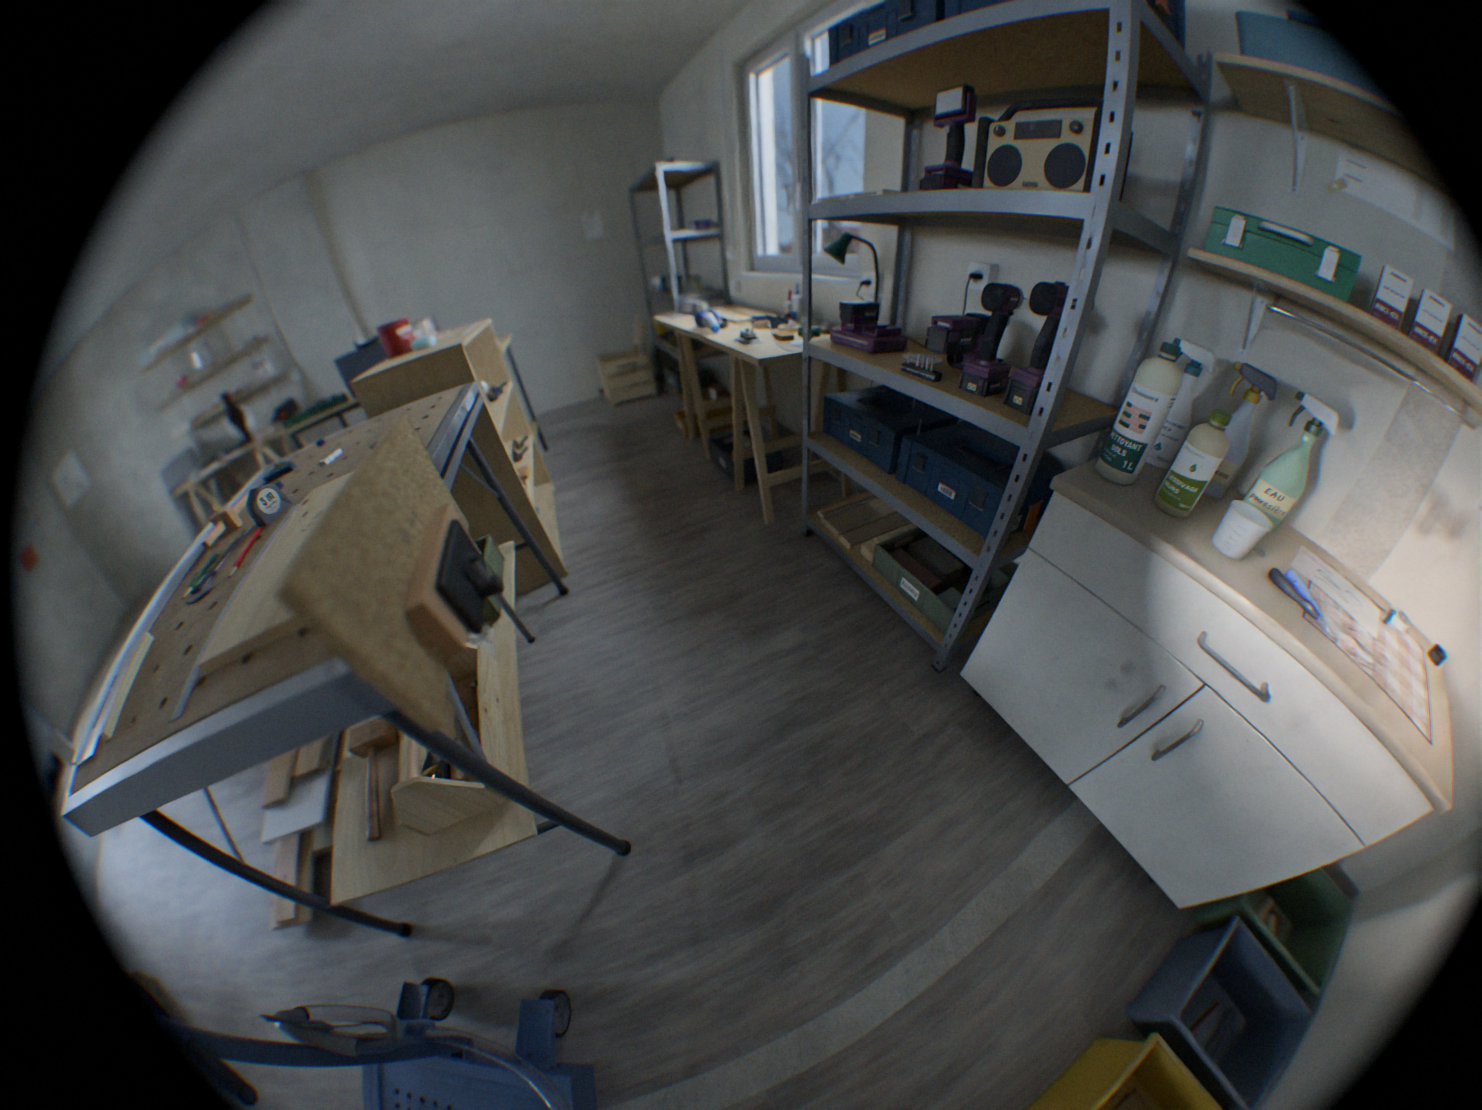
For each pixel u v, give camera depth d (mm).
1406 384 259
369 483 315
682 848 900
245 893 561
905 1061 538
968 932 726
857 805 974
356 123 1056
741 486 2121
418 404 898
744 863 875
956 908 770
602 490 2204
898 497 1148
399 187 1711
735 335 1614
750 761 1073
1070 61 410
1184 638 533
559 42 1124
